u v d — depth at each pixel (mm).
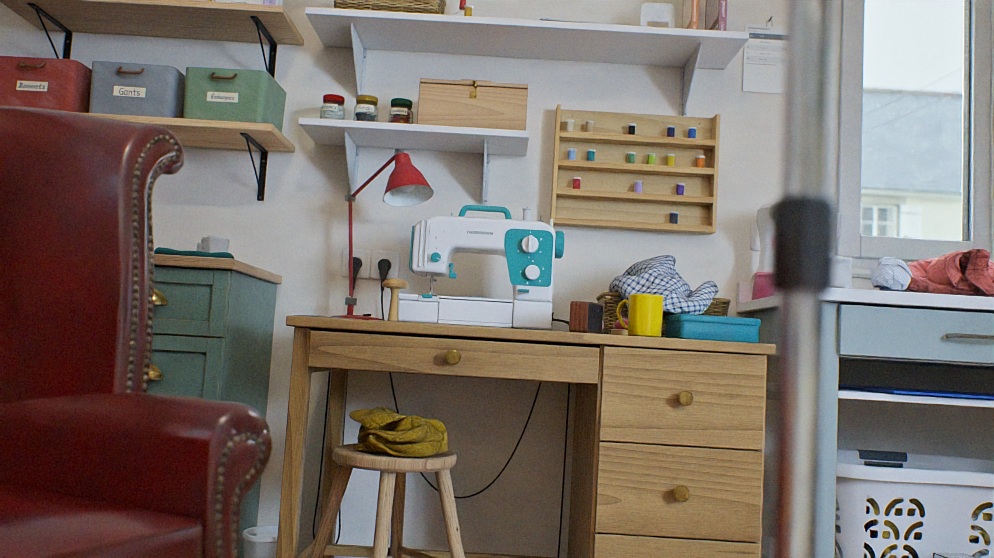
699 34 2255
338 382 2334
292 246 2454
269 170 2475
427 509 2386
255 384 2262
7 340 1260
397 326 1859
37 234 1265
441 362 1859
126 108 2256
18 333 1255
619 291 2111
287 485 1852
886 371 2421
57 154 1279
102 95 2255
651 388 1854
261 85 2259
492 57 2506
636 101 2494
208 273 1989
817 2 491
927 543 1959
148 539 956
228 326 2008
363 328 1858
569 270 2448
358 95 2358
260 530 2193
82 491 1148
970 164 2476
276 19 2313
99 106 2253
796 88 490
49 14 2377
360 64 2465
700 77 2501
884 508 1938
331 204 2465
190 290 1993
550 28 2263
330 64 2504
